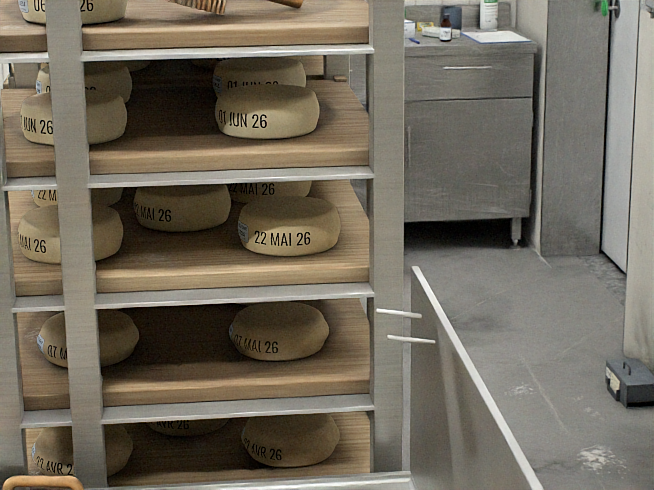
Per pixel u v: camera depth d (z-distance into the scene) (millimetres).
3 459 2420
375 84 2313
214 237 2630
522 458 1645
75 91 2265
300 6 2549
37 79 2771
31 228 2475
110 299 2388
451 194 6206
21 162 2341
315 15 2470
